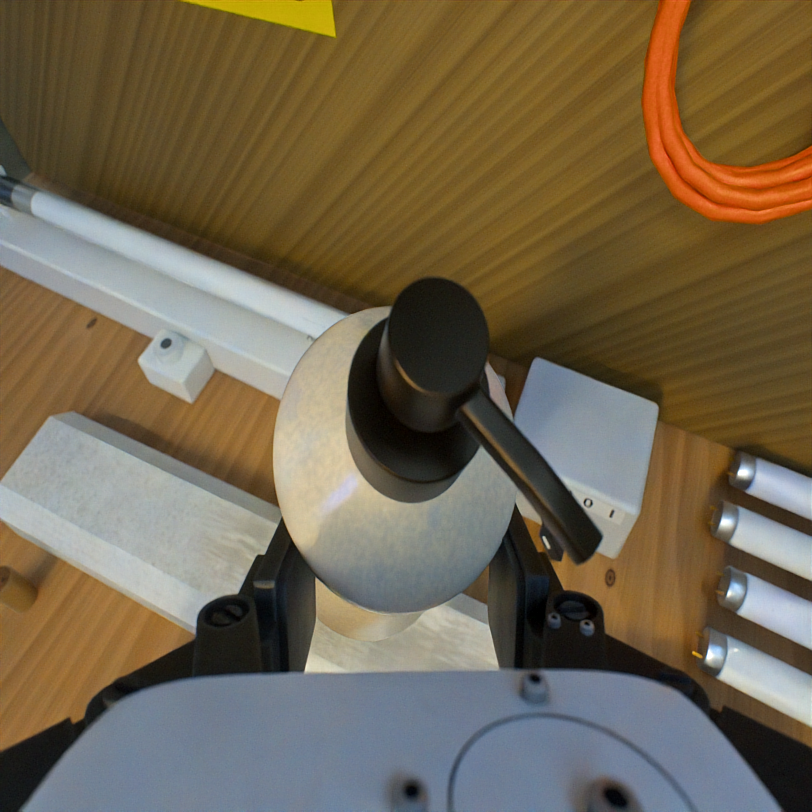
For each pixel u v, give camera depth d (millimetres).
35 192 592
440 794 62
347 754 67
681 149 280
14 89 651
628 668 106
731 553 447
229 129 529
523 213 437
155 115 565
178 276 535
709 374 453
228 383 558
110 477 455
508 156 411
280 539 134
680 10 246
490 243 471
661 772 67
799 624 381
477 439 96
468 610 392
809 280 367
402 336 90
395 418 108
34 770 87
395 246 526
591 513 418
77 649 433
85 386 565
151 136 590
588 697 79
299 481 129
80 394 560
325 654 377
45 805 64
